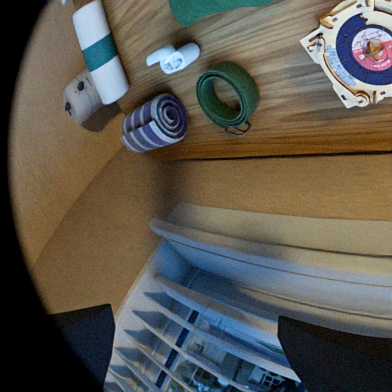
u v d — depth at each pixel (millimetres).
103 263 455
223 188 524
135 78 485
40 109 647
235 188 512
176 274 469
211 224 433
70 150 793
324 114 403
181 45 397
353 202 399
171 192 578
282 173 502
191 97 466
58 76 713
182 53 357
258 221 407
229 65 382
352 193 413
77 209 732
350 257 294
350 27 262
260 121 450
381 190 400
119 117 1019
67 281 438
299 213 415
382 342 64
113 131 992
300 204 429
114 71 439
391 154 451
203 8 282
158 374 323
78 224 641
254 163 556
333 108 391
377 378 52
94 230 574
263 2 269
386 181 410
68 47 736
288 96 402
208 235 385
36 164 636
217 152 542
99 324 54
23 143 576
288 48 352
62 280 446
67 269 476
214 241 373
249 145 496
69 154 788
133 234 502
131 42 424
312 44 286
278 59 367
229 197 496
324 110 398
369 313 349
